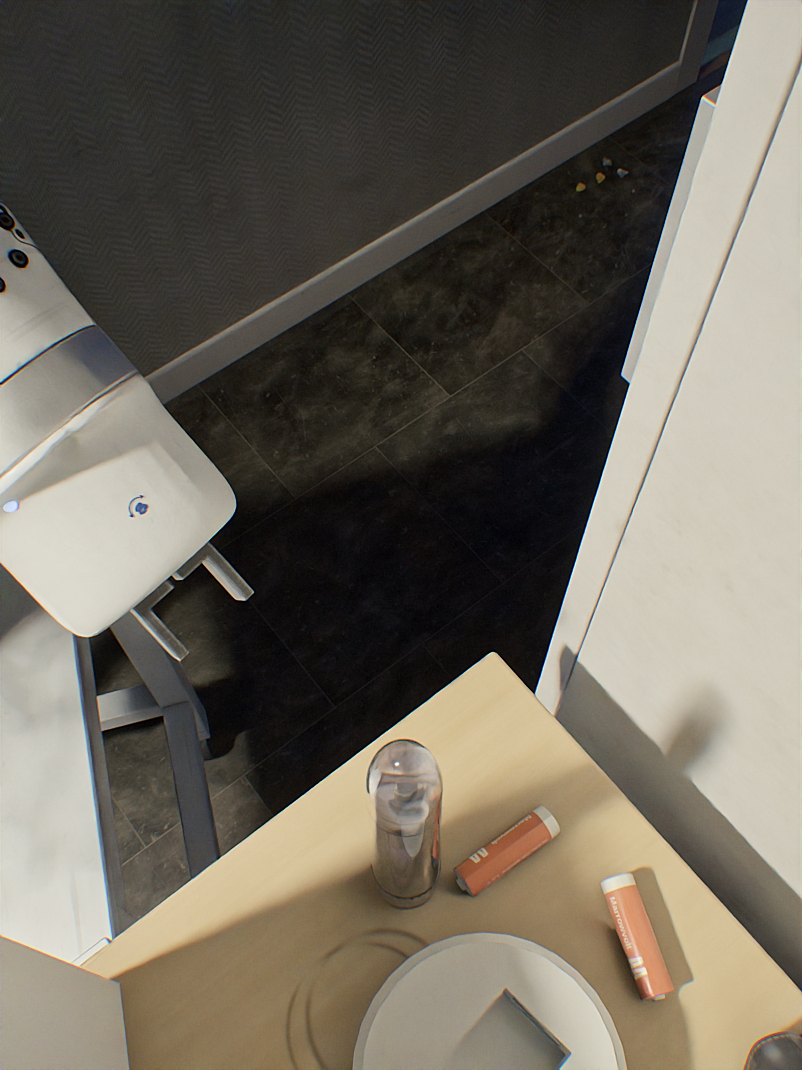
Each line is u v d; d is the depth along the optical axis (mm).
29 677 660
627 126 1964
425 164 1682
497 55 1605
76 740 640
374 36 1416
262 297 1658
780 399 303
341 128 1501
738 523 356
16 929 588
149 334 1552
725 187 276
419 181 1703
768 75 245
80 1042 364
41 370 311
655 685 486
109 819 653
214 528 346
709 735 470
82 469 324
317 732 1416
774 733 420
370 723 1421
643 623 459
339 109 1471
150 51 1211
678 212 354
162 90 1259
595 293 1773
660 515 395
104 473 327
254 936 444
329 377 1698
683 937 442
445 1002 397
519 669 1454
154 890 1321
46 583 332
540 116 1788
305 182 1533
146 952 442
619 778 600
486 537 1554
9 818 618
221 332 1653
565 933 443
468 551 1543
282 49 1331
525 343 1725
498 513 1573
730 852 528
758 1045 402
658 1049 422
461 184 1782
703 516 371
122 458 330
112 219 1351
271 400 1678
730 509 355
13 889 599
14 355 307
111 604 333
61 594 332
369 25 1396
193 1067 421
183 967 439
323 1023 428
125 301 1471
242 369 1708
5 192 1221
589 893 451
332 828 466
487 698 493
